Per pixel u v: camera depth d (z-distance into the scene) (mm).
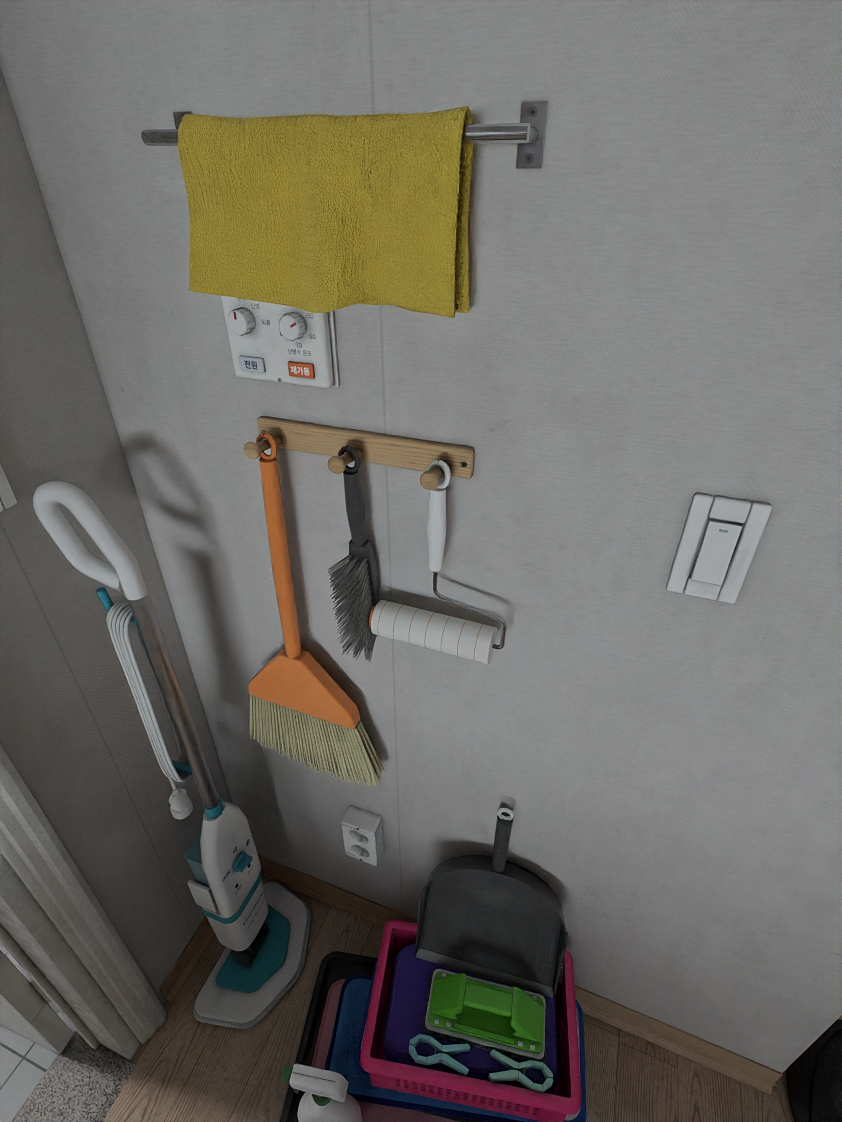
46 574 768
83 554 729
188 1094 1122
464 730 906
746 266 472
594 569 670
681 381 533
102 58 566
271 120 488
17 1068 1157
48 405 724
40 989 1070
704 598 640
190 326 691
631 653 715
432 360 607
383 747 1007
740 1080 1140
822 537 562
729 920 919
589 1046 1181
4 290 650
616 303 519
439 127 440
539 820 959
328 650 921
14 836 786
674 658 696
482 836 1044
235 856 1065
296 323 598
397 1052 975
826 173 428
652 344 526
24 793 782
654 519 612
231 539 864
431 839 1111
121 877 1030
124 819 1006
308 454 729
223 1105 1109
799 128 420
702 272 484
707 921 941
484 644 713
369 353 628
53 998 1034
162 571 965
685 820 836
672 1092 1126
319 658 940
